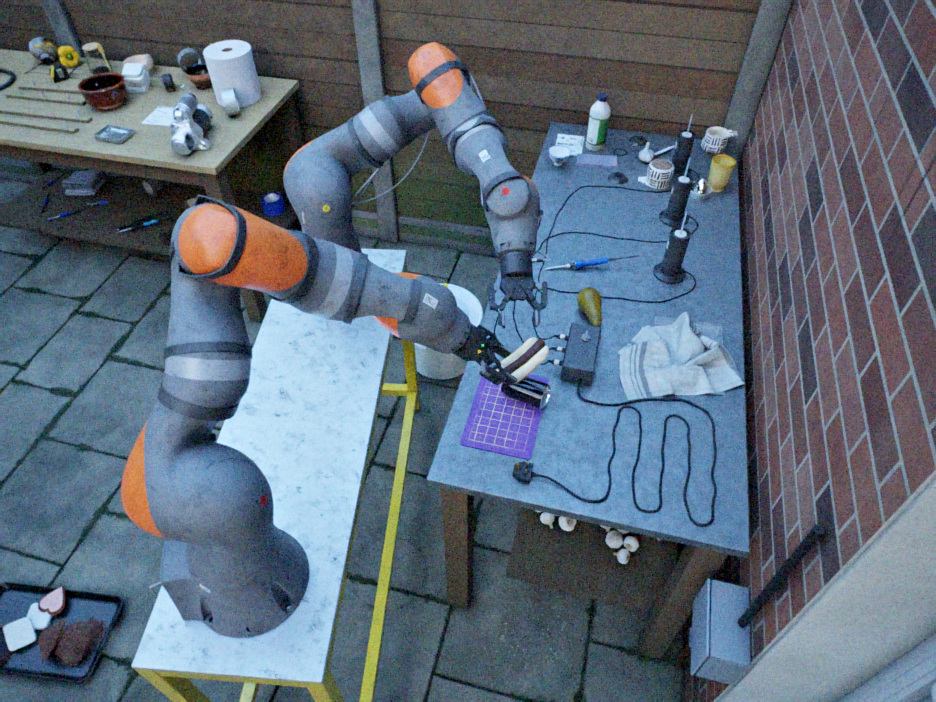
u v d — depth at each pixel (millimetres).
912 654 1164
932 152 1017
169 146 2557
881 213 1170
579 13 2451
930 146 1027
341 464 1580
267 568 1248
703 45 2416
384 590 2061
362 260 1175
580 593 2007
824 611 1157
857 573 1046
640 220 2249
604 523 1499
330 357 1818
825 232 1455
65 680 1992
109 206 3429
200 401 1043
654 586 2008
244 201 3438
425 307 1212
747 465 1727
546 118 2786
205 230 981
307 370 1787
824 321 1358
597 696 1971
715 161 2334
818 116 1674
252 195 3533
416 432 2643
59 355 2962
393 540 2176
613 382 1761
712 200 2323
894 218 1112
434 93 1555
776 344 1673
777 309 1724
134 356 2951
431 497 2441
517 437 1642
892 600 1075
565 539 2119
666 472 1569
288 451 1608
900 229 1081
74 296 3233
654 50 2475
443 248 3441
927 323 937
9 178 3952
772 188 2028
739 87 2458
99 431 2670
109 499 2453
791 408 1462
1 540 2345
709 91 2528
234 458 1092
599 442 1631
